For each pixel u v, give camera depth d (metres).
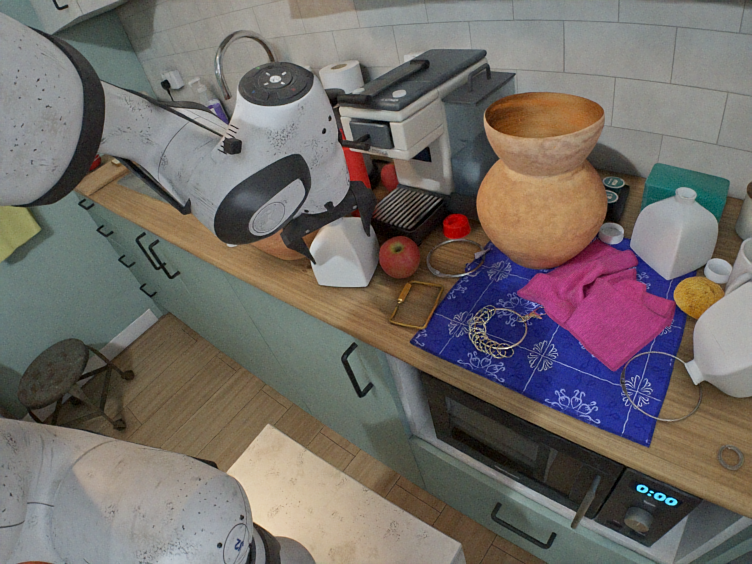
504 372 0.538
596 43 0.679
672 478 0.395
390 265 0.678
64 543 0.243
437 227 0.802
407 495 1.293
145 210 1.175
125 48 1.699
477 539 1.146
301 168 0.395
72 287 1.832
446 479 0.951
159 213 1.134
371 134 0.657
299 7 1.035
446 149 0.727
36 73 0.177
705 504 0.575
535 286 0.632
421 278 0.707
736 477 0.367
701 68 0.590
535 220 0.559
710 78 0.590
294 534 0.568
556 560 0.880
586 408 0.474
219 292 1.111
